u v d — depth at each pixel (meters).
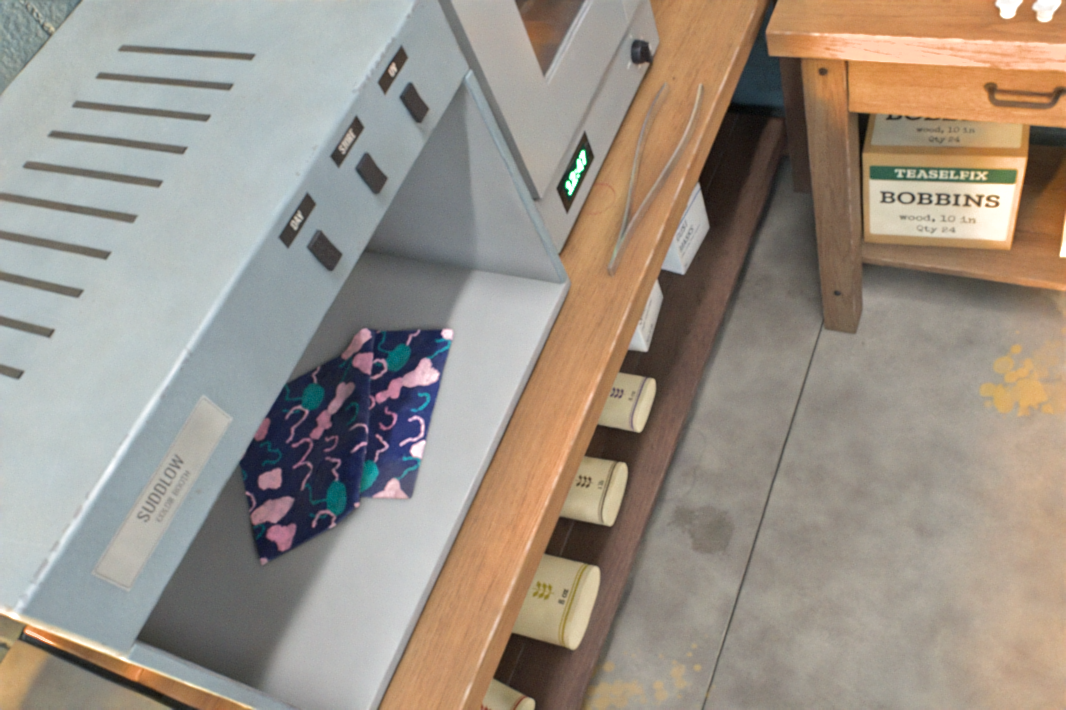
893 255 2.019
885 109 1.567
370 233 0.862
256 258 0.740
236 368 0.743
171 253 0.757
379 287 1.336
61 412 0.694
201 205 0.780
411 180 1.163
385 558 1.103
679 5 1.540
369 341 1.259
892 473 1.975
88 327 0.736
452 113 1.013
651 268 1.289
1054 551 1.811
